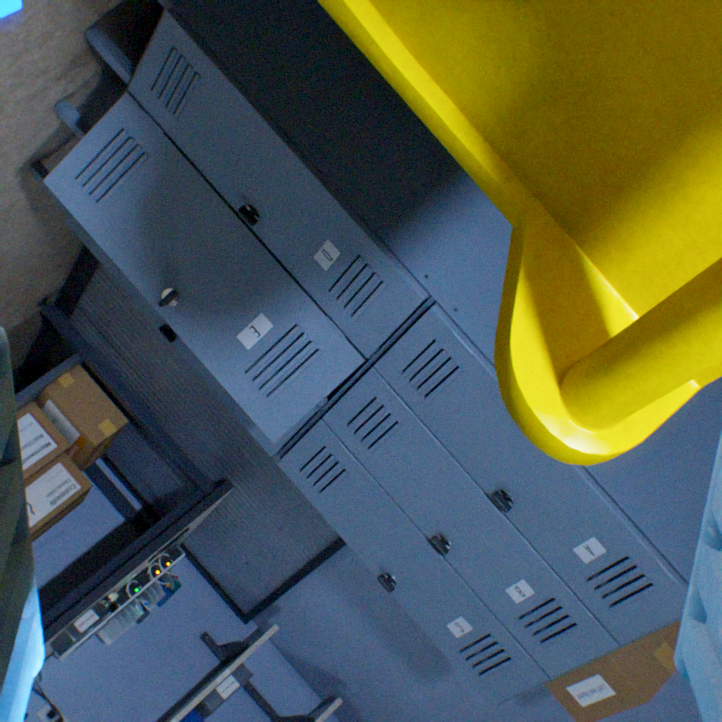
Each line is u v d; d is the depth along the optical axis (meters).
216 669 5.473
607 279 1.481
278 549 5.136
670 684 4.129
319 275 3.249
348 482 3.618
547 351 1.452
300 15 3.241
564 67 1.306
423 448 3.339
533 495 3.169
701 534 0.087
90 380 5.138
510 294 1.481
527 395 1.436
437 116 1.496
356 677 5.308
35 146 3.756
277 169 3.148
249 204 3.273
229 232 3.342
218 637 5.527
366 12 1.498
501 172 1.490
